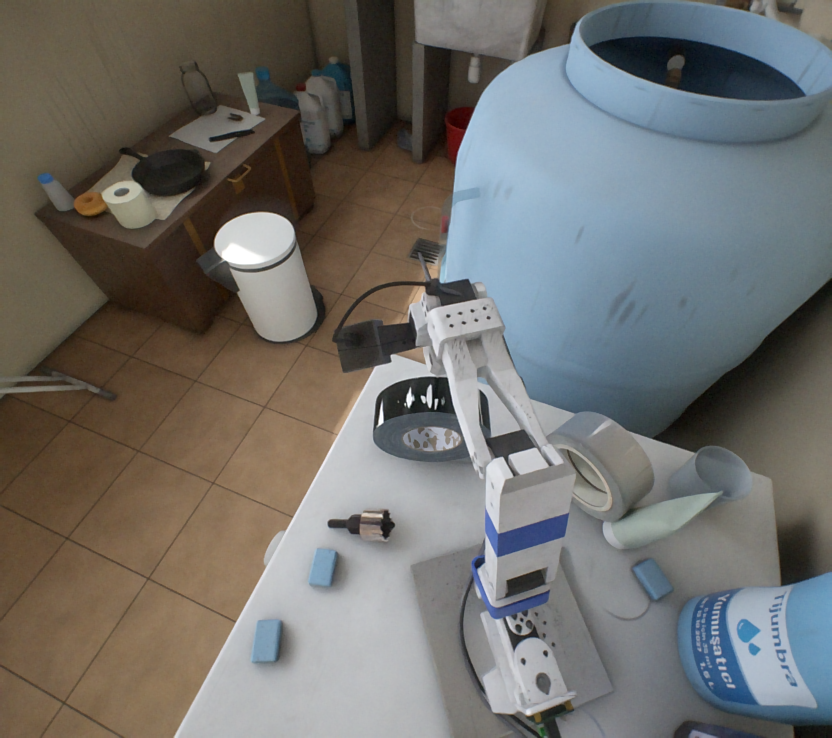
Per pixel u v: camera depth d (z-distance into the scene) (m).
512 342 0.683
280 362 1.648
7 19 1.240
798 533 0.564
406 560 0.478
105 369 1.615
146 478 1.383
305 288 1.584
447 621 0.435
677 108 0.466
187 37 1.779
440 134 2.583
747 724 0.403
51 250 1.543
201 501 1.345
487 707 0.389
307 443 1.461
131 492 1.356
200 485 1.373
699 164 0.473
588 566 0.477
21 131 1.353
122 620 1.161
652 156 0.482
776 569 0.479
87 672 1.096
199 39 1.833
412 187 2.306
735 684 0.356
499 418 0.580
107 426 1.483
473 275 0.686
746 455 0.727
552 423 0.577
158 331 1.721
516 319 0.649
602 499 0.476
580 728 0.399
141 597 1.193
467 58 2.310
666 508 0.401
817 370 0.627
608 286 0.520
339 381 1.604
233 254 1.358
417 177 2.360
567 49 0.623
